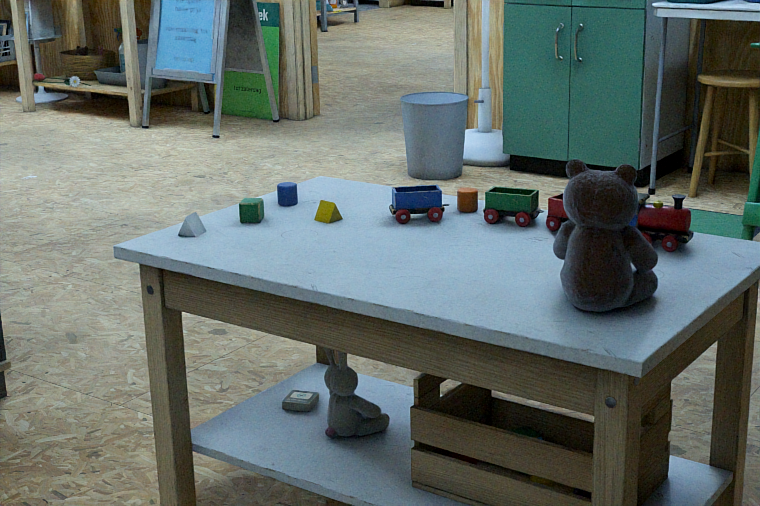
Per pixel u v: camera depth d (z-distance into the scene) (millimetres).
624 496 1643
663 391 1970
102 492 2384
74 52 6679
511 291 1810
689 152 4904
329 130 5822
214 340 3168
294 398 2370
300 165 5113
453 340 1754
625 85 4482
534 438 1881
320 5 9954
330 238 2102
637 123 4494
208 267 1965
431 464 2010
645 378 1661
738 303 1961
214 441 2235
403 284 1853
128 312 3392
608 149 4592
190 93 6487
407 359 1815
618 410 1611
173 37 5820
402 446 2197
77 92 7027
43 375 2966
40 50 7123
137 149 5503
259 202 2202
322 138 5643
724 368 2037
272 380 2903
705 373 2882
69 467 2491
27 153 5476
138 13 6561
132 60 5919
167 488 2228
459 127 4764
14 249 4015
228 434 2262
